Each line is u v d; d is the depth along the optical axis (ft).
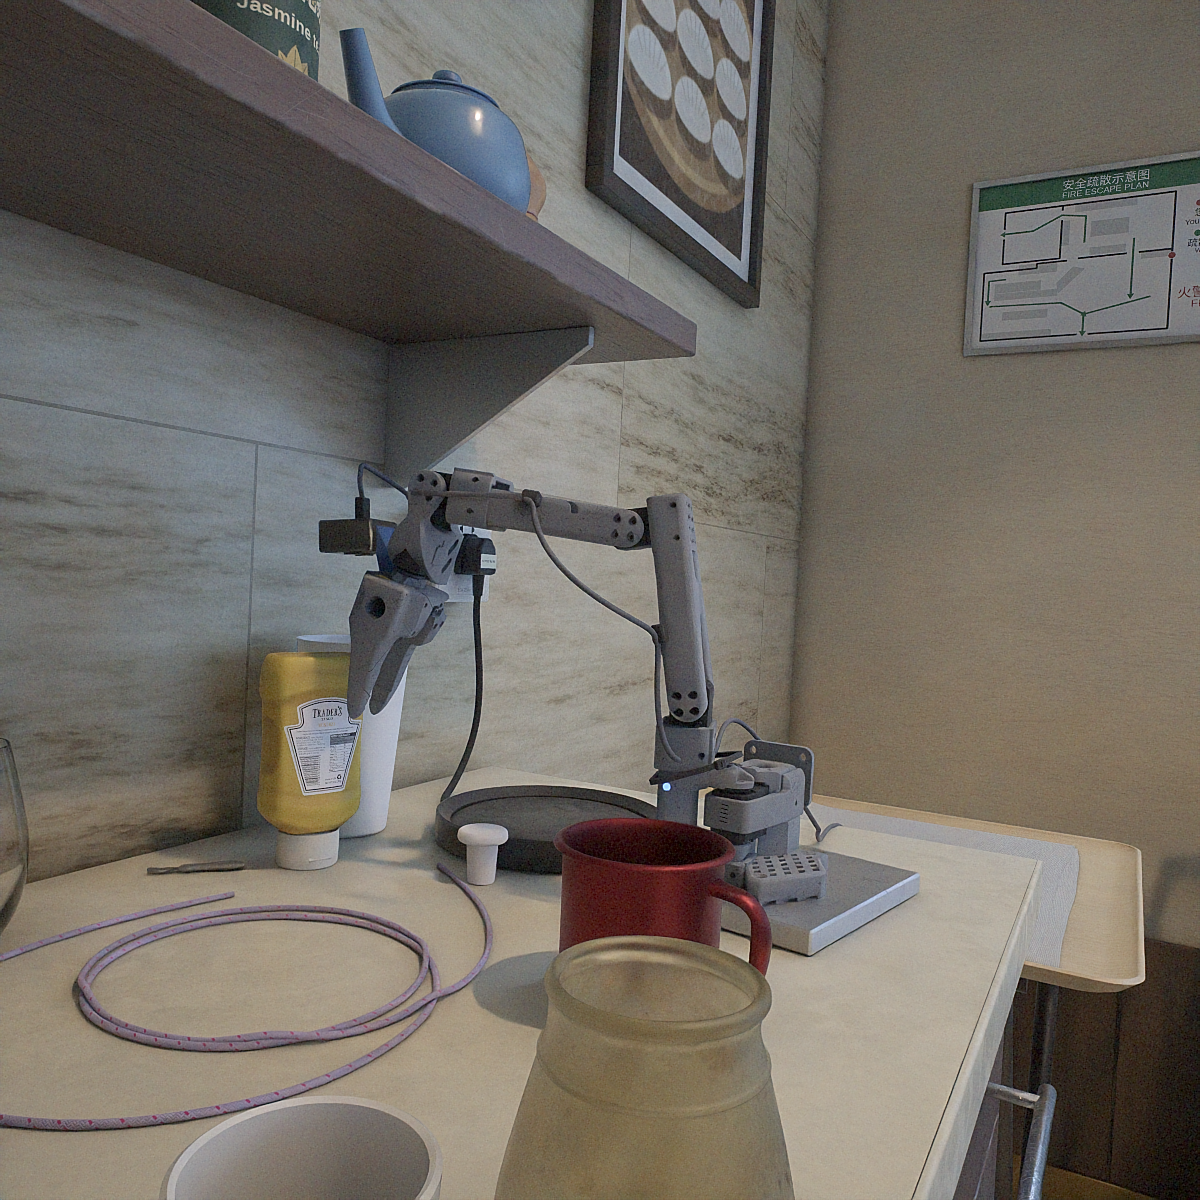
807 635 6.452
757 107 5.262
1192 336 5.369
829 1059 1.406
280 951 1.693
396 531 2.083
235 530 2.424
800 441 6.378
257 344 2.452
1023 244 5.810
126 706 2.187
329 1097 0.927
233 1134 0.879
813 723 6.430
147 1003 1.472
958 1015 1.574
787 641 6.373
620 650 4.292
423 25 2.930
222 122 1.459
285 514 2.563
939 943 1.893
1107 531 5.591
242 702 2.473
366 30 2.723
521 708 3.616
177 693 2.303
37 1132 1.134
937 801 6.043
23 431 1.952
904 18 6.163
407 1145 0.893
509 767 3.567
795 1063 1.389
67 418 2.030
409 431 2.840
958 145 6.000
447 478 2.096
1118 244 5.565
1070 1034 5.643
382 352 2.853
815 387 6.434
